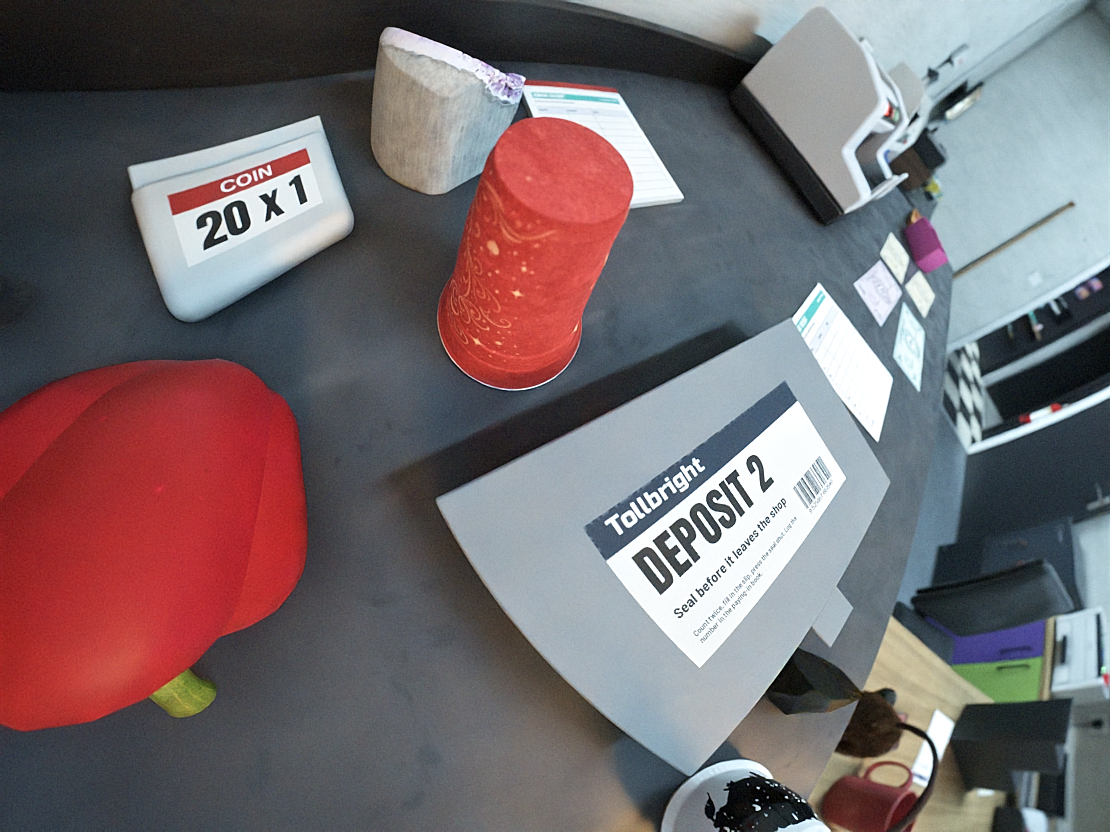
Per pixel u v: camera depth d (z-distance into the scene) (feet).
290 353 0.207
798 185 1.571
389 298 0.371
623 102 1.003
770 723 0.404
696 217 1.021
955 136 6.732
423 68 0.308
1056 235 6.401
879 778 0.731
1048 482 6.153
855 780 0.646
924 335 1.916
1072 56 4.882
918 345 1.764
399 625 0.177
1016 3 2.708
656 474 0.472
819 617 0.508
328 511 0.180
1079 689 1.835
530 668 0.265
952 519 6.943
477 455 0.392
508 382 0.462
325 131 0.303
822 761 0.379
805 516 0.612
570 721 0.240
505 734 0.171
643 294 0.763
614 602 0.332
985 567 4.869
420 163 0.419
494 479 0.317
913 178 3.762
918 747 0.943
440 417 0.374
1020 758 0.727
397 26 0.376
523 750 0.168
